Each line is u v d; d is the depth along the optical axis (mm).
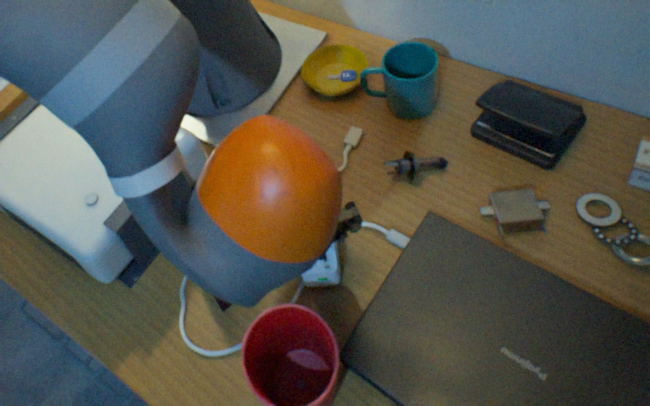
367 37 1111
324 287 831
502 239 825
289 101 1053
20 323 1729
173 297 869
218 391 779
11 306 1768
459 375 714
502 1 907
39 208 892
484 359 719
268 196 505
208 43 980
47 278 934
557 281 756
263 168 509
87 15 470
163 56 487
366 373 733
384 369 732
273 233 510
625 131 890
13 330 1721
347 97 1031
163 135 505
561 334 721
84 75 473
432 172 908
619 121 901
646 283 761
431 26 1026
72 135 970
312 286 827
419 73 992
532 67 962
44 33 469
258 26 1050
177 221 545
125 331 854
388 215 878
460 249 803
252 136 526
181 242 532
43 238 905
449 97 988
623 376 686
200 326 835
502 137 903
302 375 760
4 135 997
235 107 1049
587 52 886
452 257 798
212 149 1022
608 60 876
